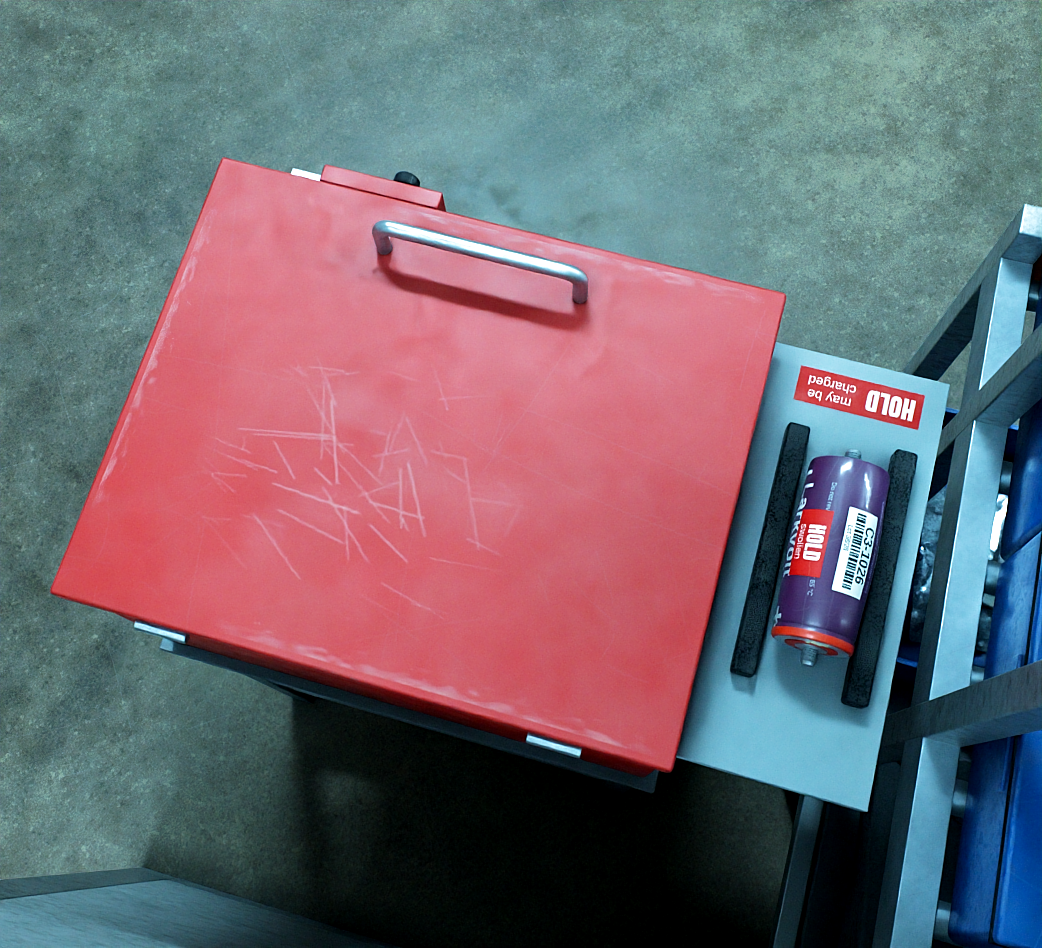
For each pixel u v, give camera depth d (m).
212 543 0.863
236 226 0.936
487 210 1.784
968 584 0.955
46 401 1.719
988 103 1.807
